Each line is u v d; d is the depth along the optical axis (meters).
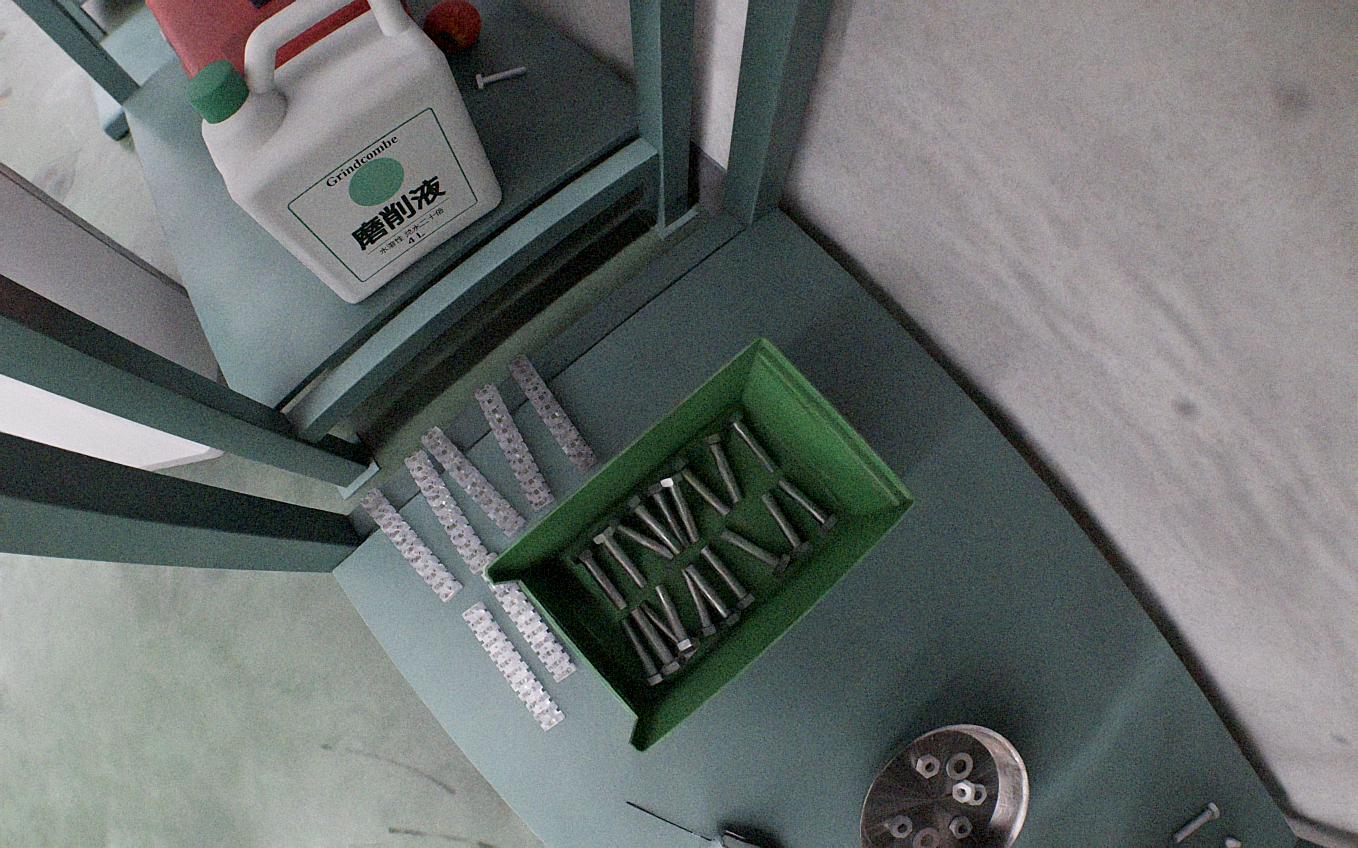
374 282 0.501
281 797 0.547
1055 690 0.431
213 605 0.604
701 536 0.464
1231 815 0.385
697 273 0.525
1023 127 0.303
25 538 0.170
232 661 0.588
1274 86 0.161
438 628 0.448
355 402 0.536
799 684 0.438
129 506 0.226
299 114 0.335
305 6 0.288
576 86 0.585
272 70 0.310
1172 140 0.225
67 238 0.397
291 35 0.296
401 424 0.664
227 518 0.308
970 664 0.439
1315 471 0.247
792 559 0.459
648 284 0.536
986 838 0.383
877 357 0.506
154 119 0.604
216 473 0.647
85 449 0.512
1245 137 0.189
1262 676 0.373
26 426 0.411
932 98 0.345
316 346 0.510
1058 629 0.444
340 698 0.583
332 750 0.566
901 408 0.494
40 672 0.565
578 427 0.490
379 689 0.587
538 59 0.598
